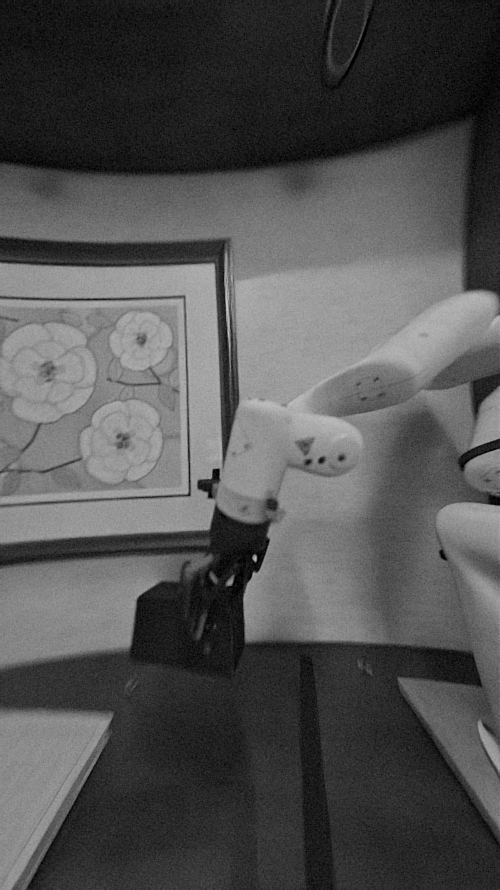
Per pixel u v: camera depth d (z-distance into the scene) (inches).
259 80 16.52
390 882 9.20
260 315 18.97
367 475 17.59
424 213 19.16
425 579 16.86
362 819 10.06
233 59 15.93
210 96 16.91
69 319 18.52
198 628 9.00
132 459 17.42
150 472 17.29
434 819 10.27
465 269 18.48
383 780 10.89
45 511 17.20
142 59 15.98
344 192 19.56
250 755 11.42
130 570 17.59
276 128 18.16
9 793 10.96
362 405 11.41
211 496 11.03
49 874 9.84
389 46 16.28
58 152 19.51
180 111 17.40
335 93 17.23
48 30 15.67
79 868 9.78
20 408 18.03
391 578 16.93
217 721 12.59
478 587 10.35
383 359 9.47
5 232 20.17
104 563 17.70
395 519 17.25
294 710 12.87
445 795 10.78
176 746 11.90
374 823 10.02
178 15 14.99
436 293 18.61
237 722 12.50
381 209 19.33
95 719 12.52
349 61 15.13
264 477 7.63
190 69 16.16
